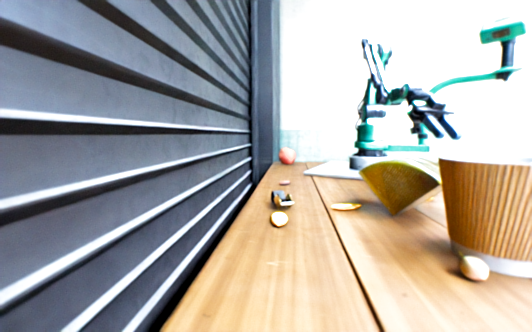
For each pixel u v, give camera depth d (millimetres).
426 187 356
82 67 241
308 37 1862
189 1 478
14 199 177
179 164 423
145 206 346
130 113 315
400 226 354
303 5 1852
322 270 242
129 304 313
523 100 1663
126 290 308
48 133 207
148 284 354
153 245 364
